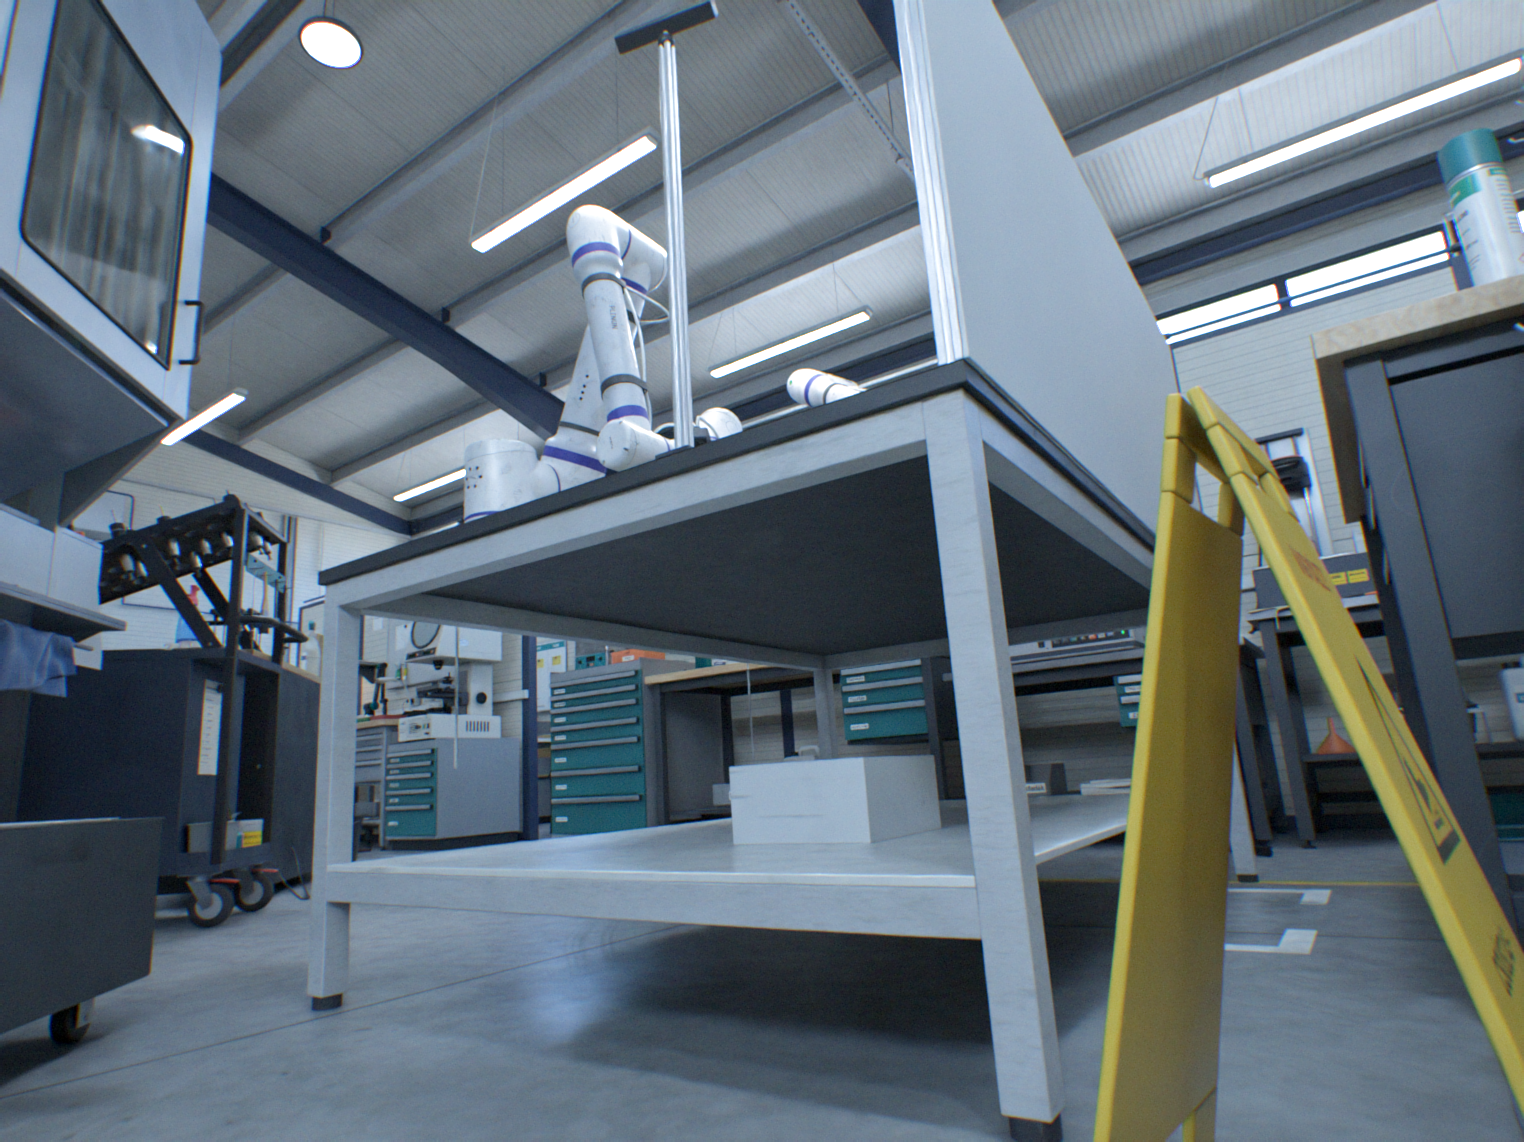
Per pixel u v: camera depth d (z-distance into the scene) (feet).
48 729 8.547
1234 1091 2.955
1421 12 16.015
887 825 4.588
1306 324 12.479
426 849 18.664
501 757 20.096
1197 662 2.144
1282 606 9.900
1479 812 3.512
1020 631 8.925
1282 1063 3.185
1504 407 3.693
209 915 8.487
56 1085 3.737
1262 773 11.971
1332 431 4.960
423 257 24.737
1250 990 4.171
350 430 33.995
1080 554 5.909
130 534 9.095
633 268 6.786
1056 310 4.524
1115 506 4.978
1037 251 4.407
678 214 4.307
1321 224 20.360
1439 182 18.930
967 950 5.498
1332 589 2.228
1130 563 5.527
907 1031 3.879
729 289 25.287
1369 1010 3.735
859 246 22.877
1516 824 5.248
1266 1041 3.435
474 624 6.217
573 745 16.205
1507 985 1.614
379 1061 3.871
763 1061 3.588
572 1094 3.325
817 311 25.990
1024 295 4.002
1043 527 5.164
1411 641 3.728
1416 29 17.057
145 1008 5.140
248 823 9.526
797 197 21.984
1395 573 3.797
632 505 4.034
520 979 5.417
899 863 3.392
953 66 3.708
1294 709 11.439
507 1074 3.602
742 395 29.543
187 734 8.784
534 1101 3.271
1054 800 7.665
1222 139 19.677
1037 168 4.803
